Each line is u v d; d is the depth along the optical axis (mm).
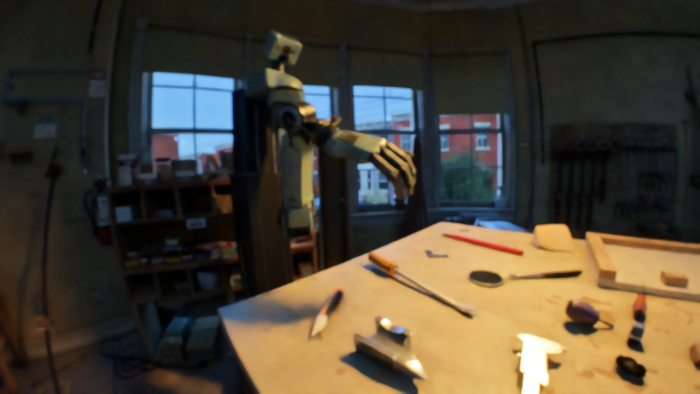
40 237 856
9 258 675
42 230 868
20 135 723
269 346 305
